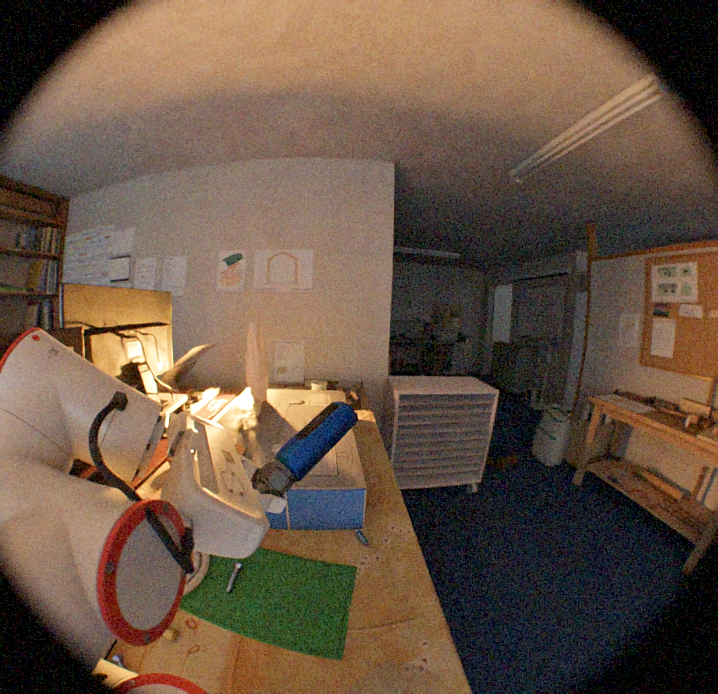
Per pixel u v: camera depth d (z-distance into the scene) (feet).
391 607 1.170
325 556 1.581
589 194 4.916
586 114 2.468
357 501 1.833
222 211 5.490
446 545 4.084
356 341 6.141
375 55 2.403
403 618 1.087
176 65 2.102
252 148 4.821
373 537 1.789
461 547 3.991
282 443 2.411
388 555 1.603
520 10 1.214
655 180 3.127
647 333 4.678
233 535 0.495
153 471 2.245
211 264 5.665
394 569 1.471
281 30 1.905
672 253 3.678
